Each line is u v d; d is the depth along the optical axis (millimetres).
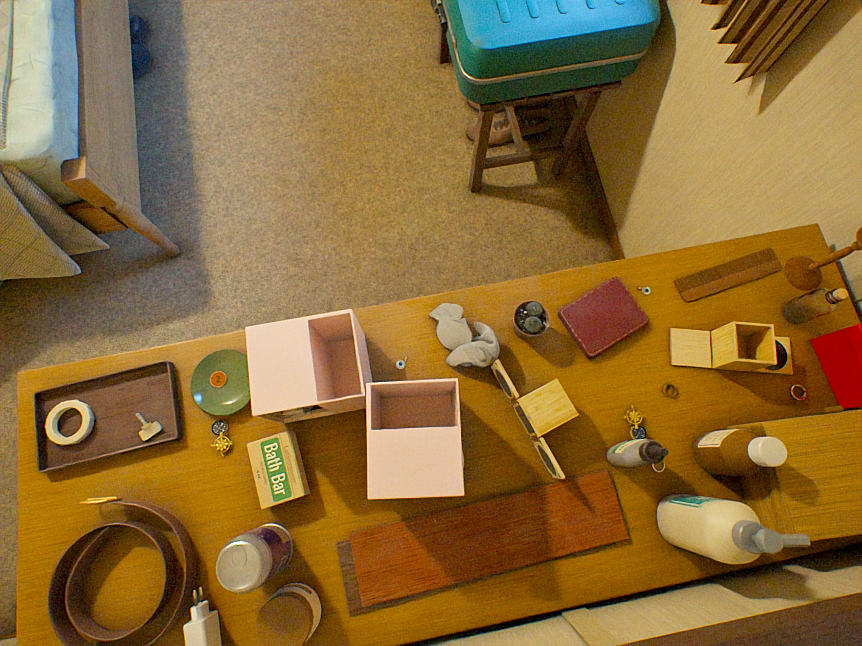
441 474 622
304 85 1920
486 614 710
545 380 791
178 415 768
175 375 791
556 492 742
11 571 1500
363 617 708
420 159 1844
